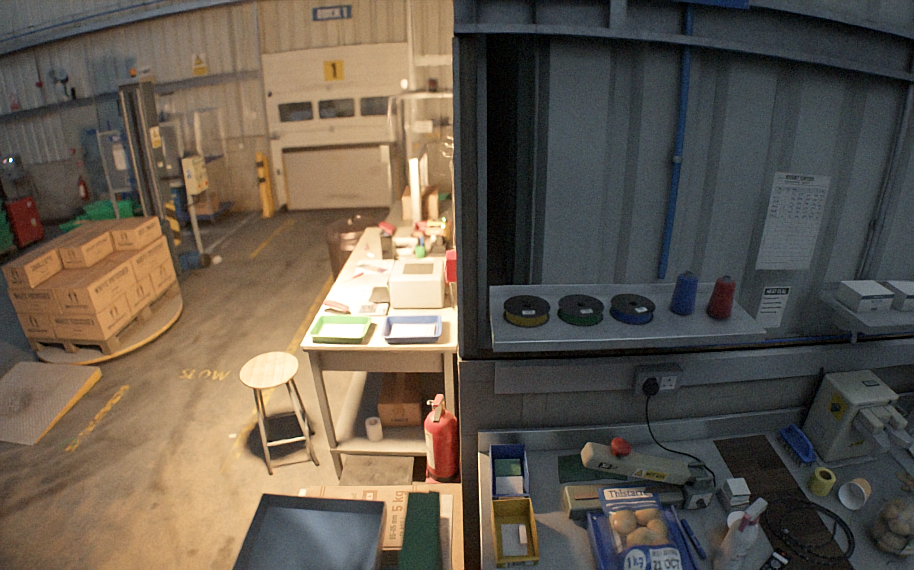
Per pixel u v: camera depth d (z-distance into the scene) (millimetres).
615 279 1376
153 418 2801
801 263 1258
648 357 1390
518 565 1111
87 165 6943
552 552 1150
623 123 1187
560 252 1316
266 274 4964
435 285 2259
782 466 1338
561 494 1334
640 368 1357
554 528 1222
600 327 1136
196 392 3084
